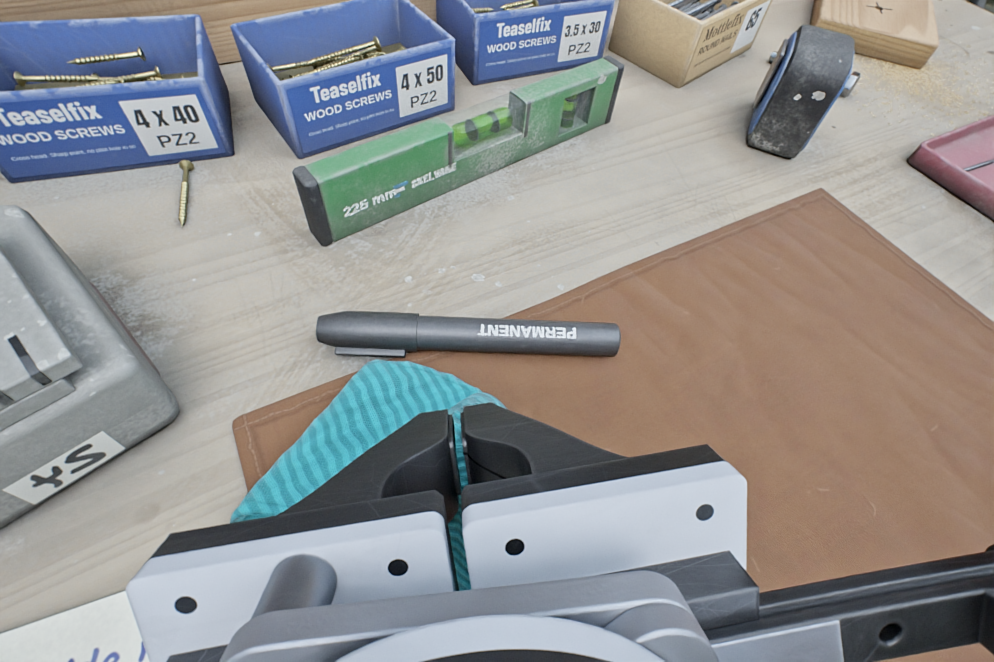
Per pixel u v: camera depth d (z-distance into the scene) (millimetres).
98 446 192
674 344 263
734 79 429
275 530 77
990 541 217
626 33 420
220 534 78
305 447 201
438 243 293
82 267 263
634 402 242
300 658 55
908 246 324
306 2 375
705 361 259
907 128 405
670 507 77
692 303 280
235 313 255
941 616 75
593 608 58
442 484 127
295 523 78
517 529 75
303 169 256
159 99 282
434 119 290
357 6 351
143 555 190
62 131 280
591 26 394
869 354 269
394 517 77
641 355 258
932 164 362
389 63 314
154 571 71
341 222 279
